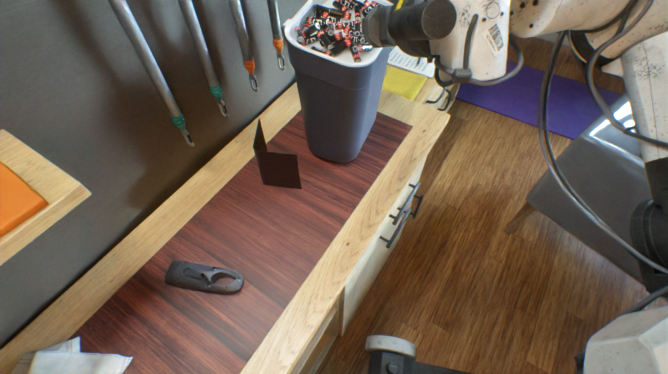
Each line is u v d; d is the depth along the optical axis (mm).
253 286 758
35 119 580
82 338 701
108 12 602
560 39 497
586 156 1242
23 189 455
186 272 738
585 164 1258
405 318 1560
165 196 911
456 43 339
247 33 904
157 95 756
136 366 670
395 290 1634
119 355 667
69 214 705
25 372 660
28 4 509
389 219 1124
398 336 1516
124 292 754
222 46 851
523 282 1652
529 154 2115
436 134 1022
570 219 1429
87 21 581
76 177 683
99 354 681
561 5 351
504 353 1474
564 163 1317
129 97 703
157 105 767
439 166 2068
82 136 658
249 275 773
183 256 801
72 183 484
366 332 1527
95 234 779
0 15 489
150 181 845
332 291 752
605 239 1356
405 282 1657
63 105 606
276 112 1085
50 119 599
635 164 1148
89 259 796
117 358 663
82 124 648
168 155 857
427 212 1883
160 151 831
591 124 1261
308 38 707
